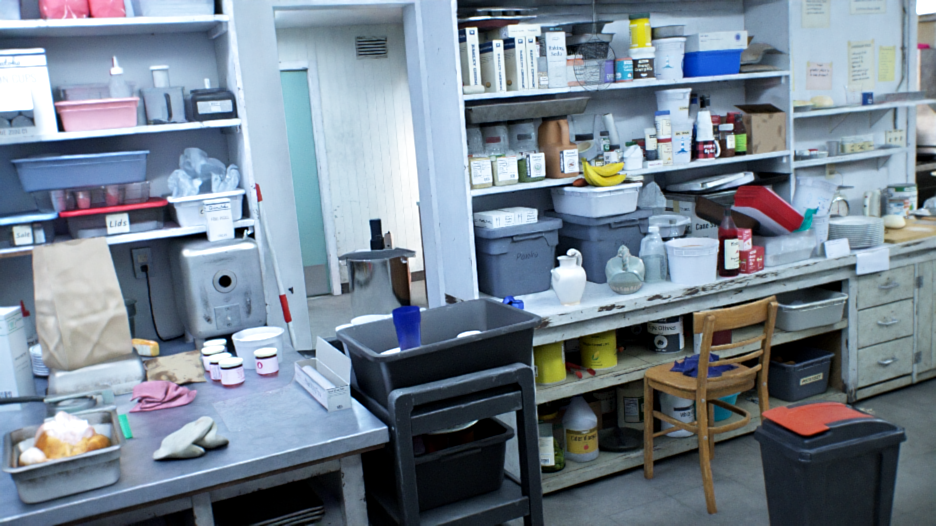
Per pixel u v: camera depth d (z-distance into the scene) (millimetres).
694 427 3410
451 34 3522
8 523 1905
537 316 2489
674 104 4093
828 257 4051
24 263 3208
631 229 3878
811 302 4327
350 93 7824
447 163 3747
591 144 3922
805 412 2955
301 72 7662
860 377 4278
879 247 4196
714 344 3865
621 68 3898
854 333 4216
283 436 2263
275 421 2381
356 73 7823
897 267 4302
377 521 2890
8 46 3094
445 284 3968
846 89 4918
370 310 6799
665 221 4082
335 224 7925
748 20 4501
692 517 3331
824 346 4374
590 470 3642
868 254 4135
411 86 3911
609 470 3686
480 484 2526
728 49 4108
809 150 4764
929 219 4653
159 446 2264
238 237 3144
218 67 3383
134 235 3044
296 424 2345
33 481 1945
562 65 3806
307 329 3725
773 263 3947
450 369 2378
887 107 4698
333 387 2586
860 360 4261
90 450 2038
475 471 2506
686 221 4032
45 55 3149
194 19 3035
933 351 4494
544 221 3756
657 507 3434
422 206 4008
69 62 3185
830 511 2880
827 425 2819
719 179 4201
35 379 2995
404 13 3857
